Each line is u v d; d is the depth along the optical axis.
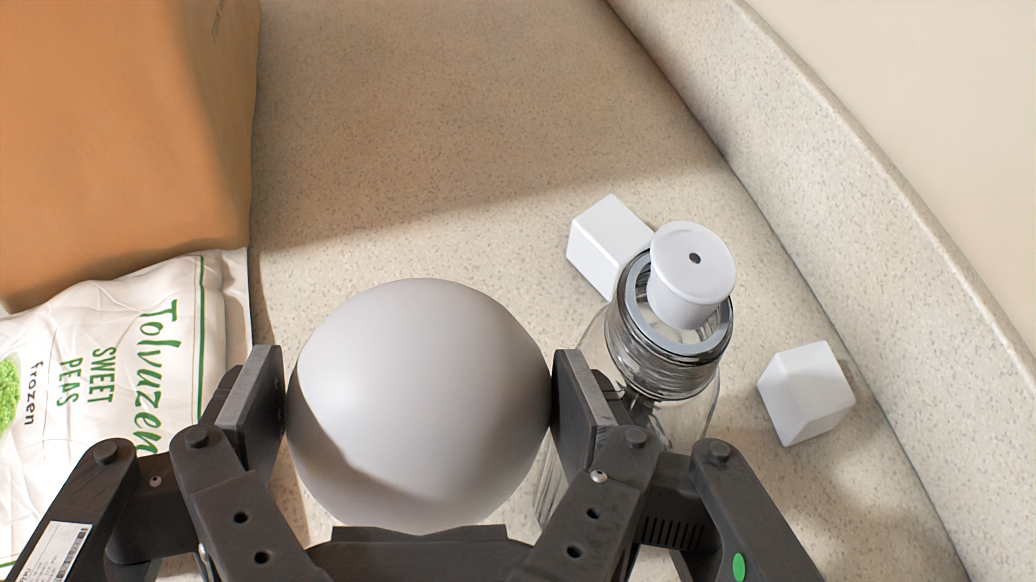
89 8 0.201
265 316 0.311
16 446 0.207
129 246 0.292
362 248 0.347
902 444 0.295
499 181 0.393
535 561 0.078
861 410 0.311
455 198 0.379
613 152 0.424
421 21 0.515
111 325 0.256
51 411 0.219
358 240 0.351
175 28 0.227
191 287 0.283
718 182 0.418
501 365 0.136
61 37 0.202
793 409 0.280
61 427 0.216
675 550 0.117
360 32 0.496
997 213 0.234
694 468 0.111
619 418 0.132
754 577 0.085
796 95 0.342
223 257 0.319
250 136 0.390
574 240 0.341
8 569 0.185
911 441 0.288
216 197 0.296
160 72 0.236
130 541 0.090
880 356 0.307
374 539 0.087
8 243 0.255
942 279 0.255
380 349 0.128
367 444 0.122
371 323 0.132
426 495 0.127
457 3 0.542
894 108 0.290
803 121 0.341
